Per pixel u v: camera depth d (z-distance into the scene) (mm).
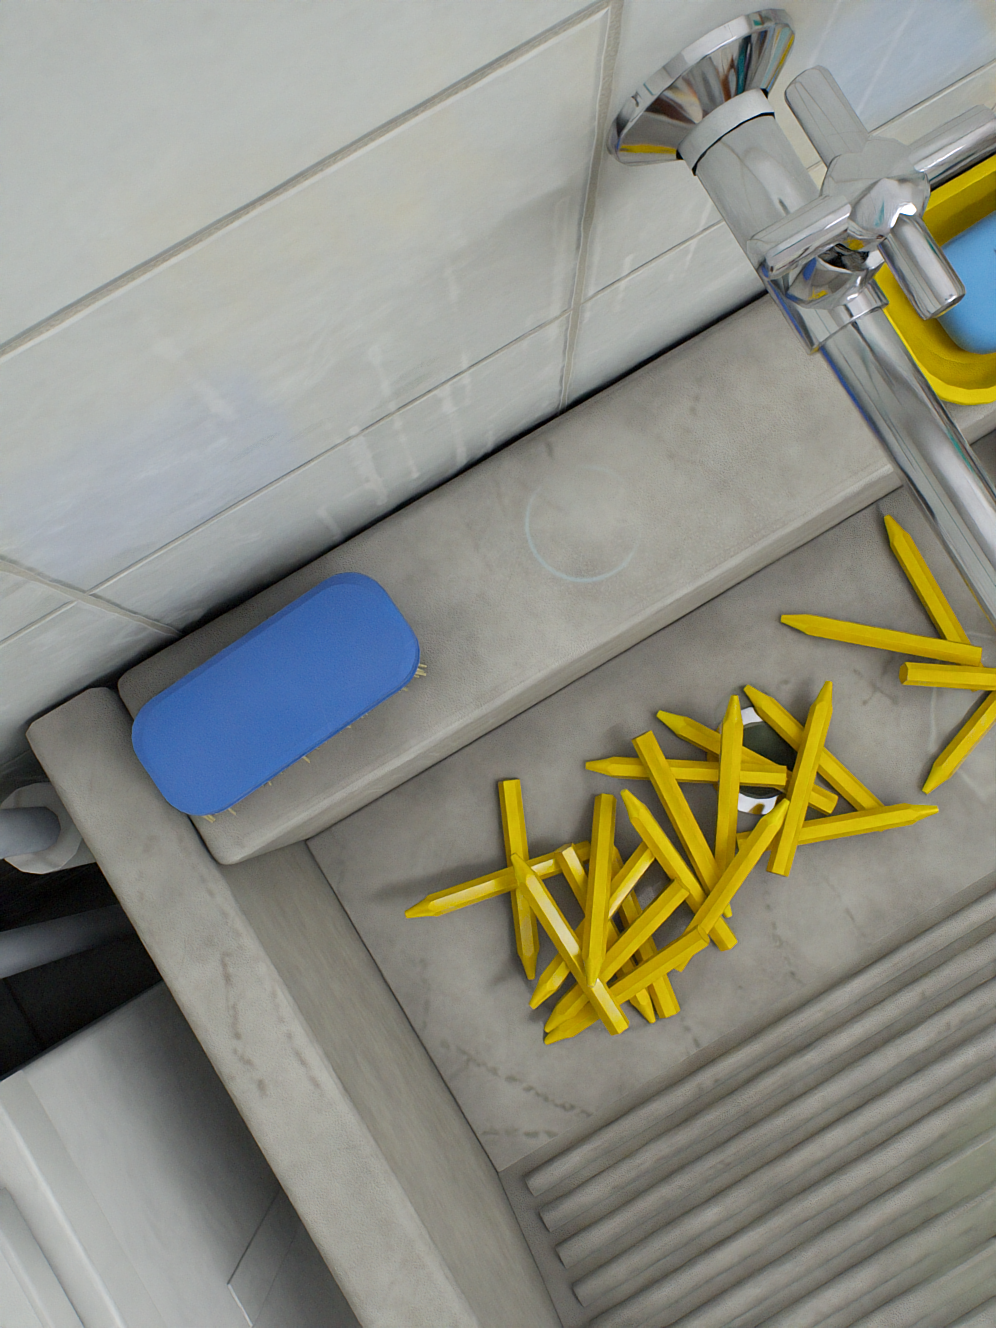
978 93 529
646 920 822
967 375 621
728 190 358
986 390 605
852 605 870
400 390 471
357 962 804
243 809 613
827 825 842
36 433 338
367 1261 600
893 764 864
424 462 585
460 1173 744
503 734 865
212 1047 607
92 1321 555
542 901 803
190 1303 623
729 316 634
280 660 575
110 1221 594
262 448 446
